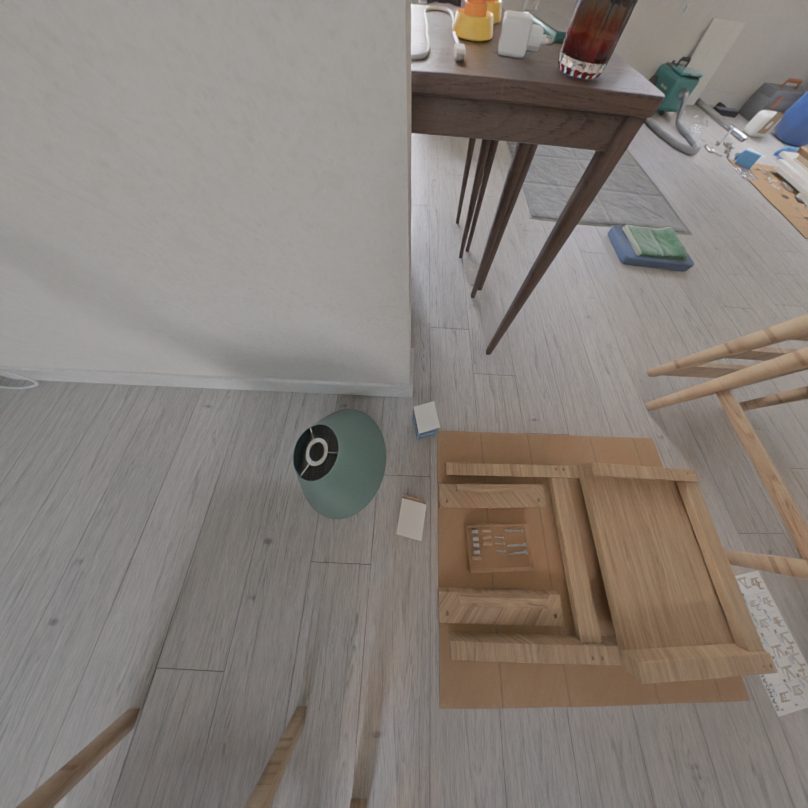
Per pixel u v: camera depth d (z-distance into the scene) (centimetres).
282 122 15.7
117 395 64.6
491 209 109.1
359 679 43.7
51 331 41.9
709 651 41.4
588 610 45.6
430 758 39.9
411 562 51.9
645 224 110.1
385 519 55.2
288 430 62.7
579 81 22.8
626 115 23.7
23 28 12.3
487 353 74.3
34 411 61.7
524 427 65.8
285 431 62.6
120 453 58.3
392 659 45.1
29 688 40.9
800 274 101.1
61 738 38.7
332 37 12.5
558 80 22.5
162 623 45.6
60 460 57.0
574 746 41.0
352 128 16.0
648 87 23.3
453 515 55.7
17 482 54.5
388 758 39.7
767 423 69.4
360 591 49.3
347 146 16.9
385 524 54.7
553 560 52.5
